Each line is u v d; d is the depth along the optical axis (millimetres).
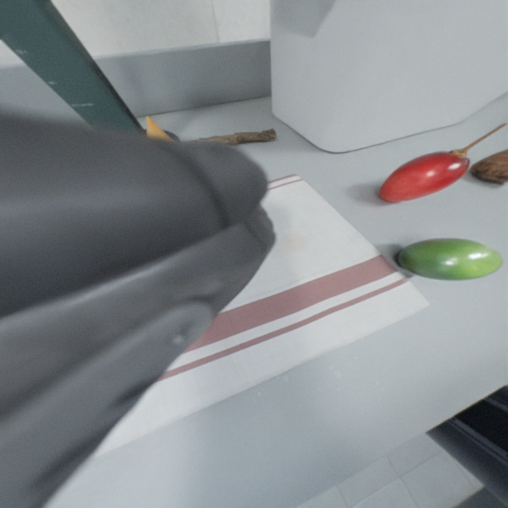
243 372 91
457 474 615
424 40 99
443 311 113
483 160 167
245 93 267
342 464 80
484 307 114
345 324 103
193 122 242
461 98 171
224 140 196
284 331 101
